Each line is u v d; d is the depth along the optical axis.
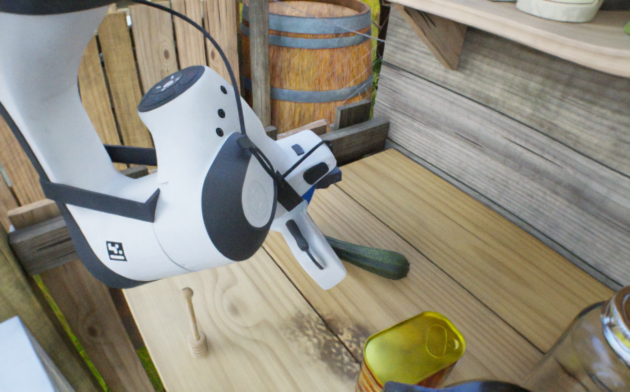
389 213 0.652
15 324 0.438
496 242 0.609
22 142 0.289
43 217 0.525
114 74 1.219
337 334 0.468
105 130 1.300
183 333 0.456
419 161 0.787
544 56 0.522
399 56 0.743
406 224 0.632
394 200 0.682
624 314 0.251
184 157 0.300
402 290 0.524
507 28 0.372
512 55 0.562
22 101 0.264
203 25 1.323
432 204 0.678
